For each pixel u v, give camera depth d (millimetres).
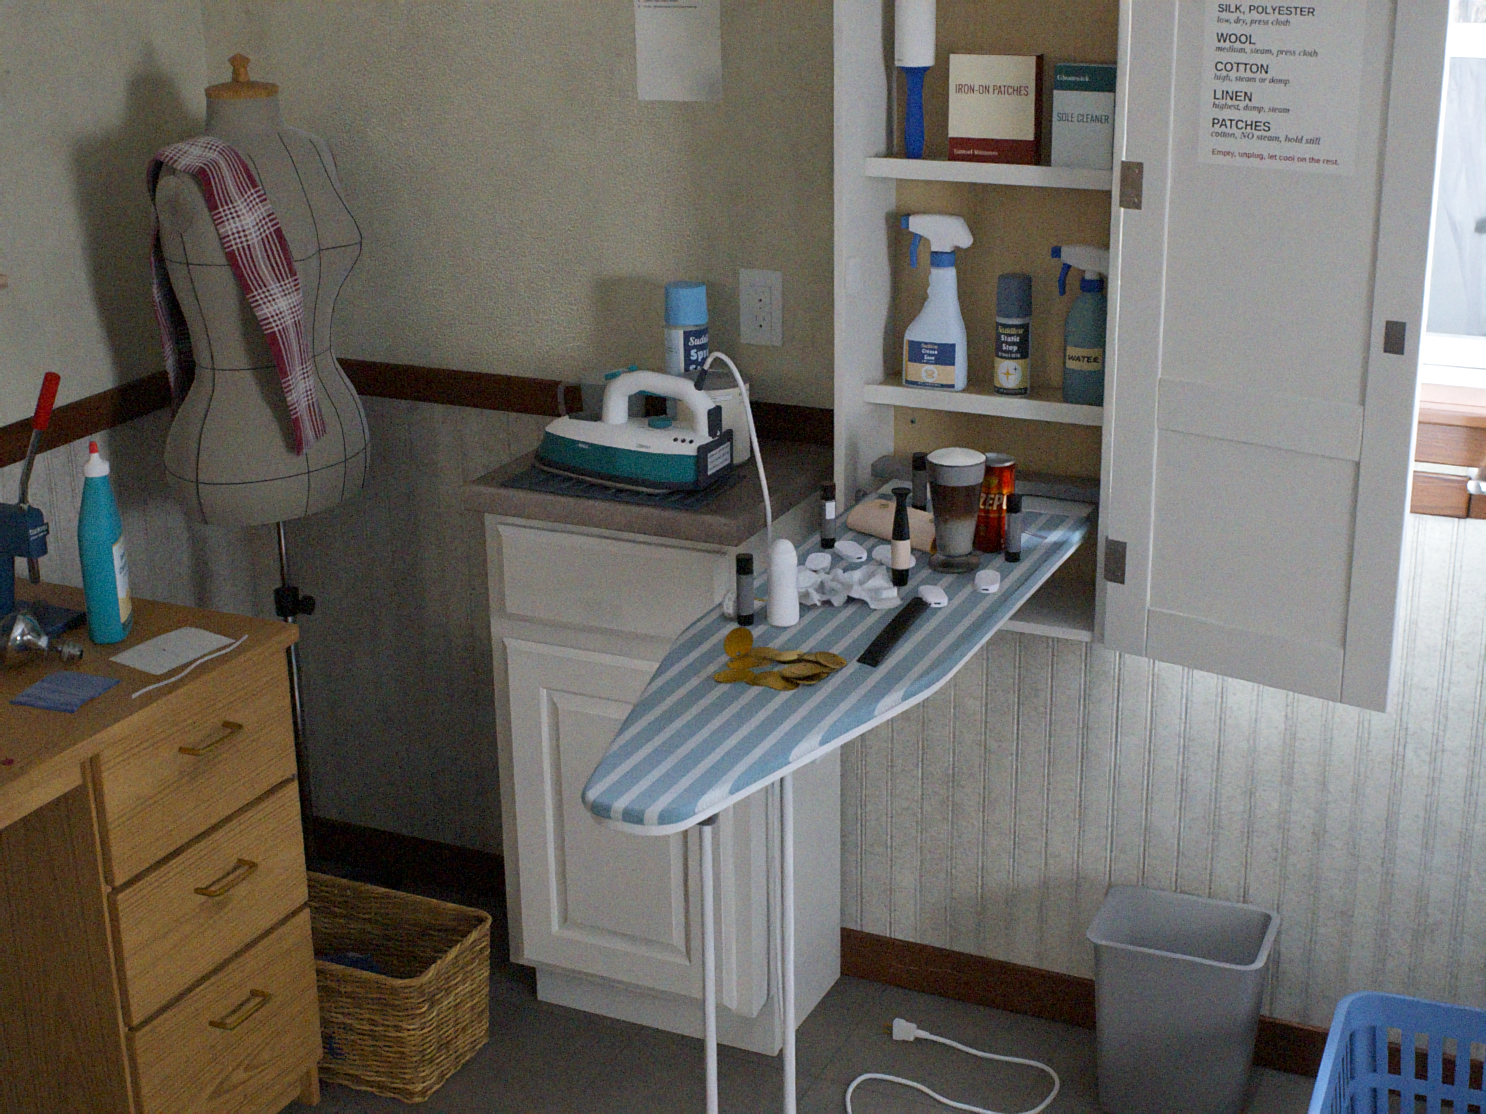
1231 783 3110
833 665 2398
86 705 2662
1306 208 2554
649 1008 3343
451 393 3478
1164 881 3204
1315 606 2688
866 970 3470
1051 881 3287
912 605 2573
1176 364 2715
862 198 2937
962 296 3052
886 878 3415
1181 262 2673
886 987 3457
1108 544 2841
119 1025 2729
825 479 3145
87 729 2591
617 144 3224
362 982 3104
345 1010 3140
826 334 3171
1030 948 3339
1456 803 2973
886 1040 3307
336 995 3140
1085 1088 3172
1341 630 2675
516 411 3434
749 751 2195
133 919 2700
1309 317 2589
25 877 2720
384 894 3338
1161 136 2638
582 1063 3259
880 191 2994
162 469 3532
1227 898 3168
